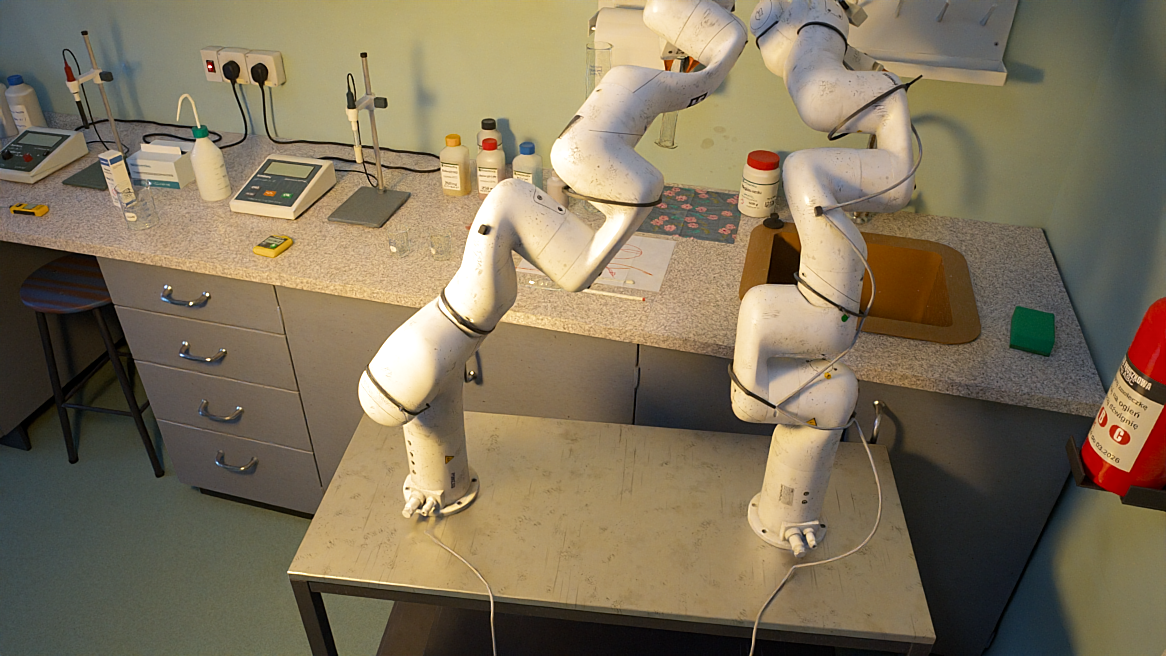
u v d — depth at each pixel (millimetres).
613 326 1552
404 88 2113
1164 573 1122
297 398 1932
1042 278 1693
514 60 1993
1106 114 1601
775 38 1342
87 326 2660
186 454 2178
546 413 1744
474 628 1642
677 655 1592
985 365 1455
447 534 1319
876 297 1860
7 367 2387
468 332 1118
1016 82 1719
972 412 1466
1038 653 1515
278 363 1884
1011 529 1585
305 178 1950
